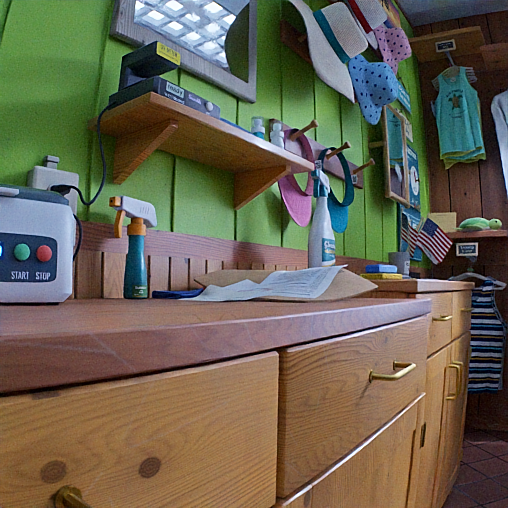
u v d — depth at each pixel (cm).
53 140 65.0
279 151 87.3
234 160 91.5
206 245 95.2
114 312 38.0
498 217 237.9
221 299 75.0
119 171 73.5
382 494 63.7
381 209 185.8
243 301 70.3
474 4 231.5
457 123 231.8
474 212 246.9
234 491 32.4
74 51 67.0
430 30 261.8
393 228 198.8
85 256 70.4
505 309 233.6
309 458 42.3
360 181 161.8
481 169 244.3
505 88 232.6
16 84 58.7
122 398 24.3
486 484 161.7
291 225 124.0
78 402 21.9
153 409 26.2
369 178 175.3
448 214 246.0
